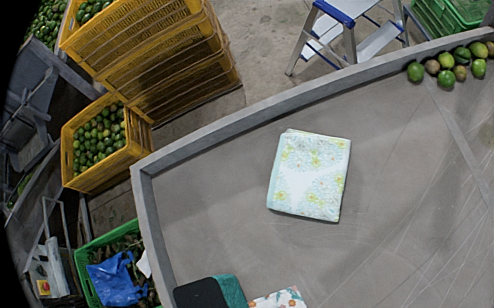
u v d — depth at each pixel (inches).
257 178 31.74
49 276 33.59
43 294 28.42
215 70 56.20
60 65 38.82
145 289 44.96
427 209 30.73
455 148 32.36
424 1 54.90
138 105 52.98
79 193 55.98
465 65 35.14
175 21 41.22
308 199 29.37
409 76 33.52
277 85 65.59
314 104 33.78
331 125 33.13
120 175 58.07
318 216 29.38
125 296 43.44
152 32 39.07
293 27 69.79
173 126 63.63
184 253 29.69
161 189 31.50
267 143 32.70
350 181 31.57
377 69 32.81
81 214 58.21
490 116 33.36
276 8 71.69
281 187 29.52
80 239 56.51
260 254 29.75
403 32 49.76
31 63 32.92
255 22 70.58
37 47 30.31
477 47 33.49
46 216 38.73
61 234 56.65
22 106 36.09
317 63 66.90
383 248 29.82
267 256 29.70
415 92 34.10
